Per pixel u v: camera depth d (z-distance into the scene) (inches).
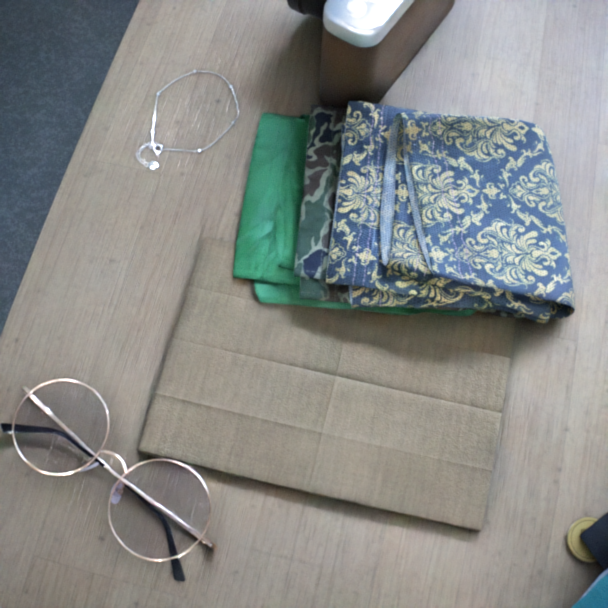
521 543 17.55
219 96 21.92
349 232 19.44
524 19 23.17
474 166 20.04
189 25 22.87
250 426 18.32
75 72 61.12
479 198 19.71
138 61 22.36
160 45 22.59
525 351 19.27
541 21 23.16
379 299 18.86
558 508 17.85
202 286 19.60
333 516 17.76
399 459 18.07
